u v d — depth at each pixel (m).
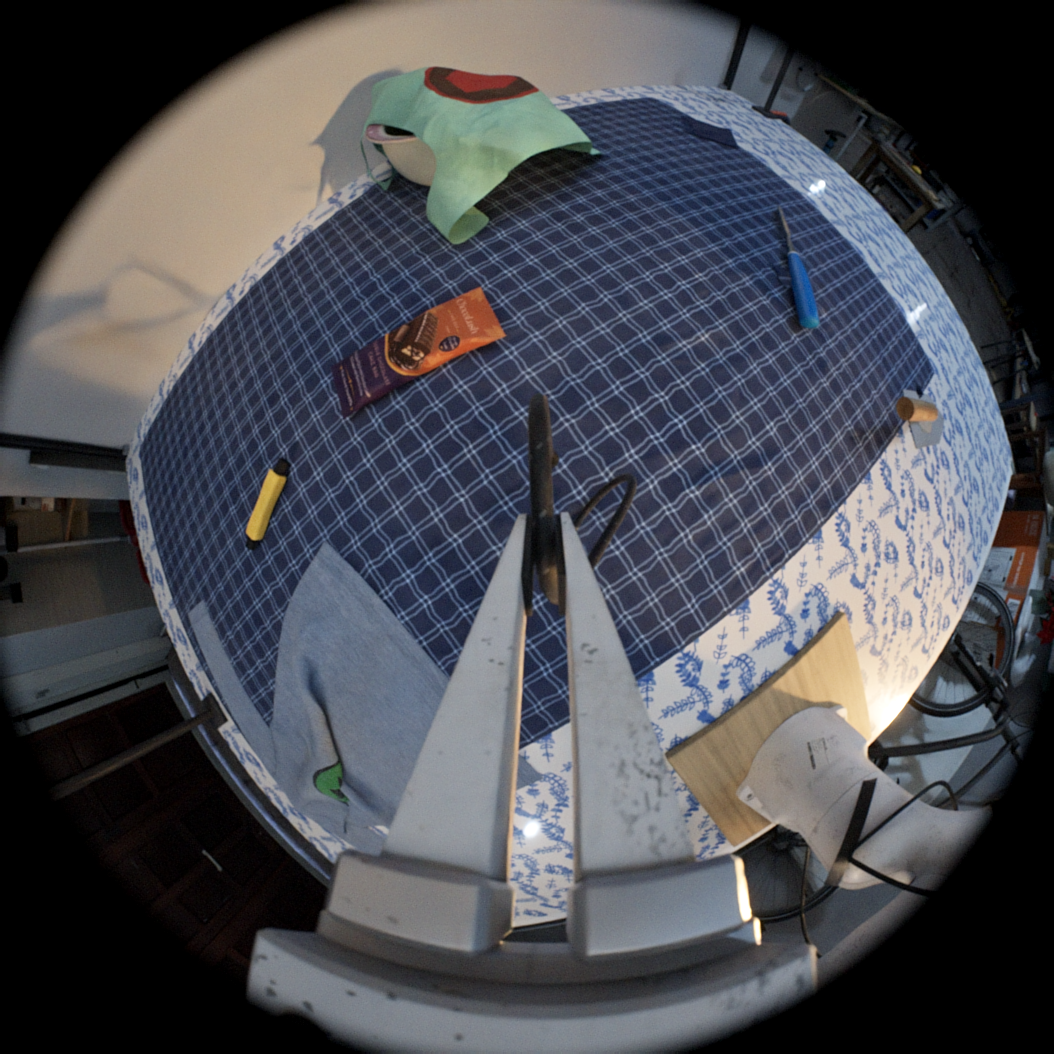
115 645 0.841
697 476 0.324
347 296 0.361
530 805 0.347
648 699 0.333
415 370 0.330
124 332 0.252
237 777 1.273
